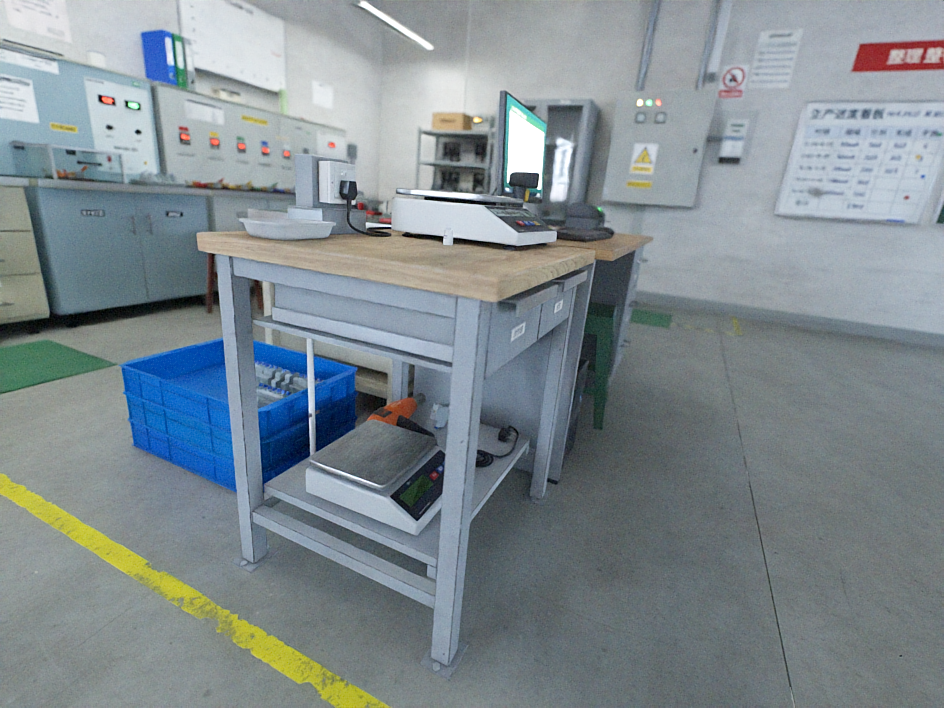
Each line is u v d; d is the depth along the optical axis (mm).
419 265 663
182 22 3324
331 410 1438
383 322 806
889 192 3709
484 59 4818
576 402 1525
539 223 1165
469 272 637
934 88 3468
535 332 945
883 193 3726
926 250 3711
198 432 1325
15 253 2255
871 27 3532
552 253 1005
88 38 2873
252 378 954
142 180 2802
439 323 757
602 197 4452
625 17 4196
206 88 3587
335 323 845
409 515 909
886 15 3482
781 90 3852
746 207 4157
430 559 875
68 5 2756
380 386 1750
